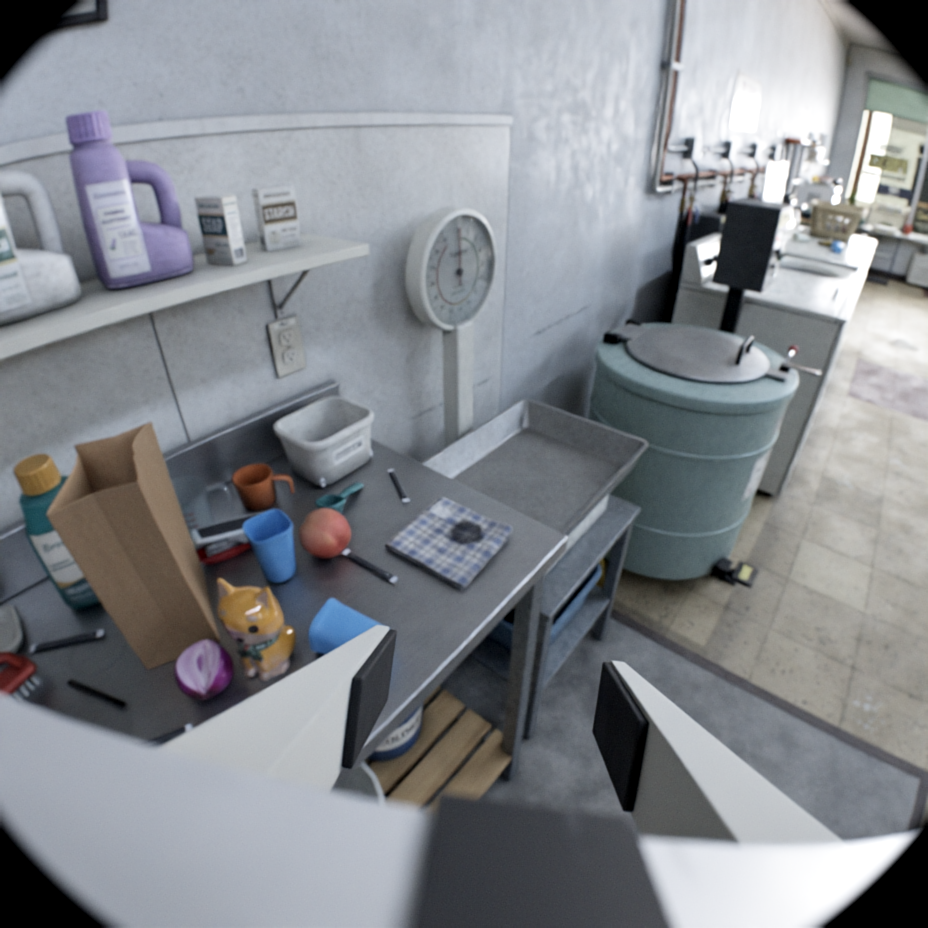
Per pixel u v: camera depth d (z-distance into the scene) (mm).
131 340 790
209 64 717
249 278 708
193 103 724
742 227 1743
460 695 1583
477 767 1254
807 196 4690
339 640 645
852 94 5697
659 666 1659
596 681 1619
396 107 1013
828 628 1755
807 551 2093
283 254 790
